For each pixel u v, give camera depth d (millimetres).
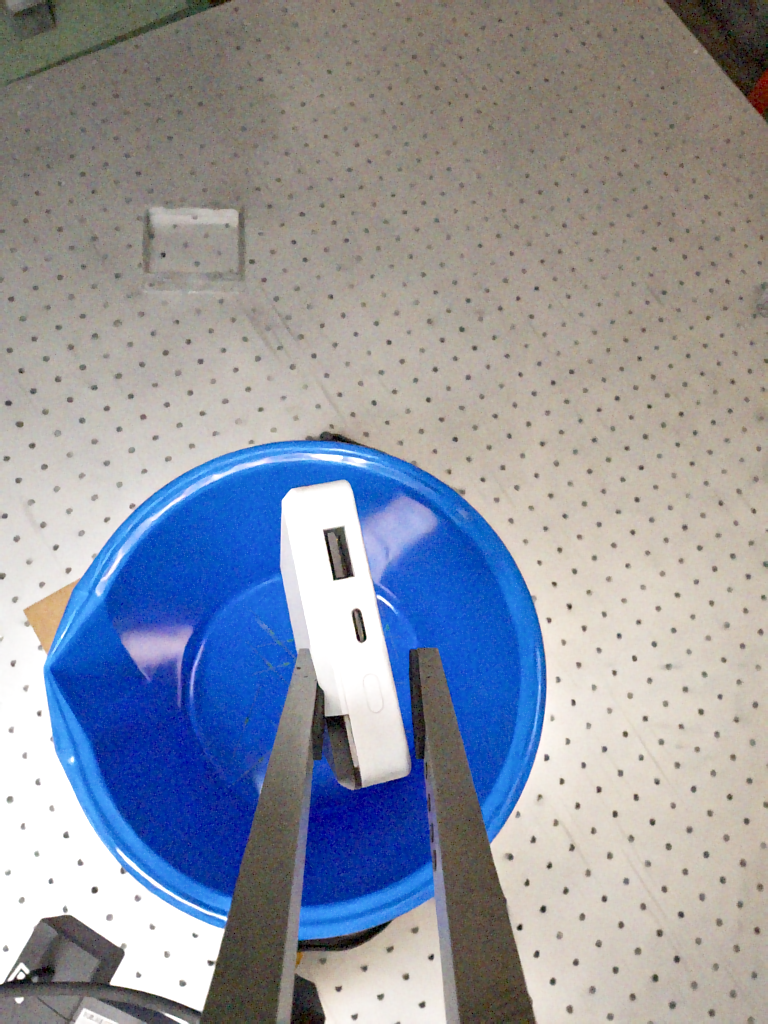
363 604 178
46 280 748
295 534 183
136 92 820
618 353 803
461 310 794
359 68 864
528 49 902
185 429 723
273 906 119
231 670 657
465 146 852
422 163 839
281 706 654
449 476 742
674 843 673
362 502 502
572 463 762
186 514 449
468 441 755
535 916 643
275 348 757
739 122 910
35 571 671
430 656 190
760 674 725
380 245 804
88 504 693
